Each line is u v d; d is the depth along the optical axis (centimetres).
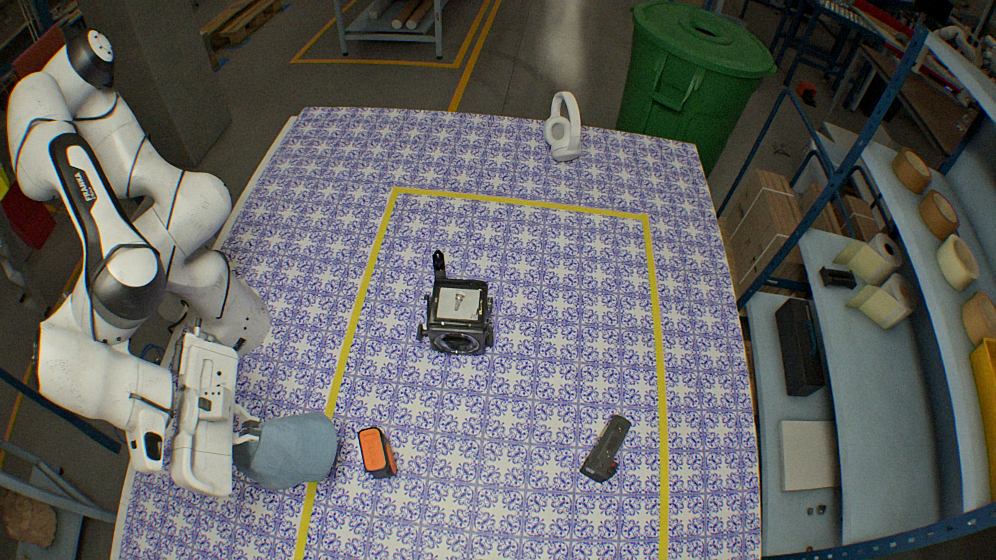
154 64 167.4
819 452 99.9
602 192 116.8
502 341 90.7
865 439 71.1
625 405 83.5
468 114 134.1
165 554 57.5
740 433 79.8
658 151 128.9
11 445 87.2
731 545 66.2
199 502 65.6
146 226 55.6
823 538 86.2
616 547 67.4
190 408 42.8
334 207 109.7
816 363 108.2
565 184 117.8
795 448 101.2
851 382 79.4
